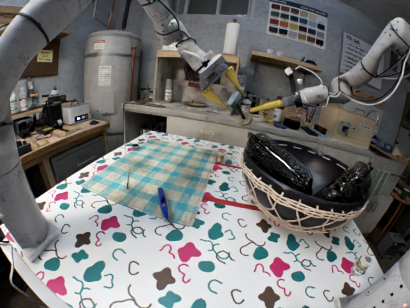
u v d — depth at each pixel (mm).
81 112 912
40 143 556
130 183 481
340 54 1128
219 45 1363
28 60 130
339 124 870
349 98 405
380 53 242
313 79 1291
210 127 1015
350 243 313
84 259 220
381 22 813
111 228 313
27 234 166
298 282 234
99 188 425
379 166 861
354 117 828
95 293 167
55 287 140
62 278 163
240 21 1243
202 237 343
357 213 258
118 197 410
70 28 914
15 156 159
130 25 1414
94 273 202
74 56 1090
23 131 539
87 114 971
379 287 103
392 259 718
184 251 300
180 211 408
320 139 896
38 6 98
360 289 176
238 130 988
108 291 180
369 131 825
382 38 217
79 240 254
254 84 1430
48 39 147
